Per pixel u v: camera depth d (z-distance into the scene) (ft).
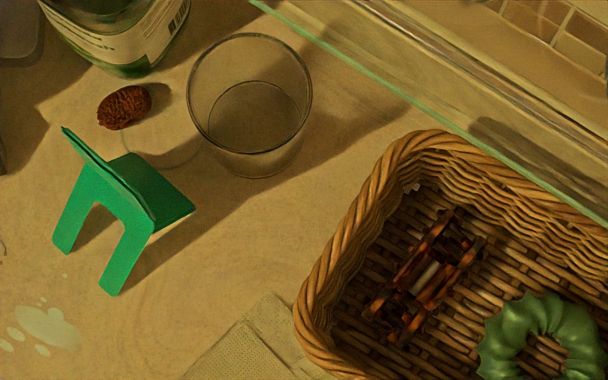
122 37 2.481
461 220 2.641
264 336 2.699
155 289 2.719
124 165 2.685
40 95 2.792
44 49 2.811
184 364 2.691
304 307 2.471
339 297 2.676
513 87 1.303
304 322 2.472
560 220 2.594
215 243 2.739
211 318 2.710
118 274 2.658
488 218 2.731
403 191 2.740
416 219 2.730
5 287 2.716
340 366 2.452
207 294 2.719
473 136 1.414
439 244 2.705
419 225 2.728
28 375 2.683
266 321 2.703
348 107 2.797
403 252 2.717
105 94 2.795
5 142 2.772
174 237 2.740
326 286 2.536
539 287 2.711
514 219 2.702
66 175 2.761
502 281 2.708
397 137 2.786
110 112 2.717
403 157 2.545
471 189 2.662
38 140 2.774
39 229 2.739
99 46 2.540
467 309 2.697
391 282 2.610
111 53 2.570
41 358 2.690
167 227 2.743
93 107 2.789
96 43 2.525
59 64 2.806
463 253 2.638
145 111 2.737
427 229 2.659
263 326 2.702
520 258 2.716
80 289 2.717
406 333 2.592
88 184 2.566
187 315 2.710
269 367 2.677
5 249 2.724
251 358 2.686
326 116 2.792
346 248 2.507
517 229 2.687
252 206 2.754
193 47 2.817
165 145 2.776
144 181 2.685
